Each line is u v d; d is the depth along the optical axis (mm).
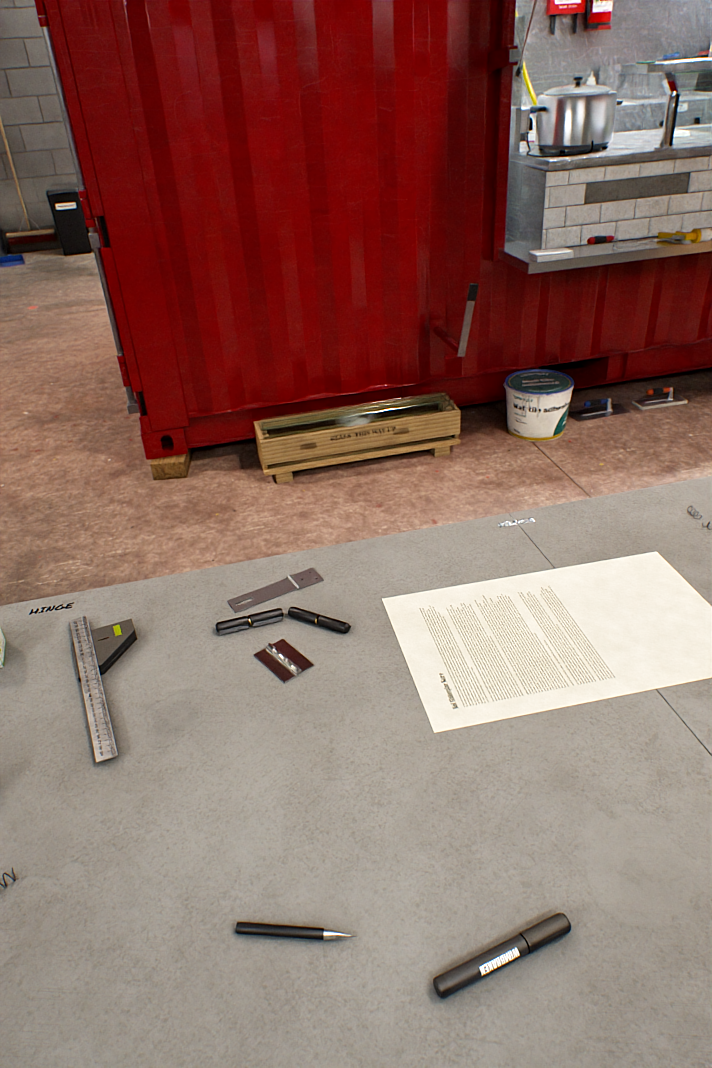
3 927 739
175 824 829
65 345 4919
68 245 7315
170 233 2826
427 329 3265
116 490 3171
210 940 716
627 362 3577
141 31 2484
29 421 3864
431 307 3228
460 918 720
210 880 769
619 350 3540
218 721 955
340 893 749
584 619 1081
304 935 708
